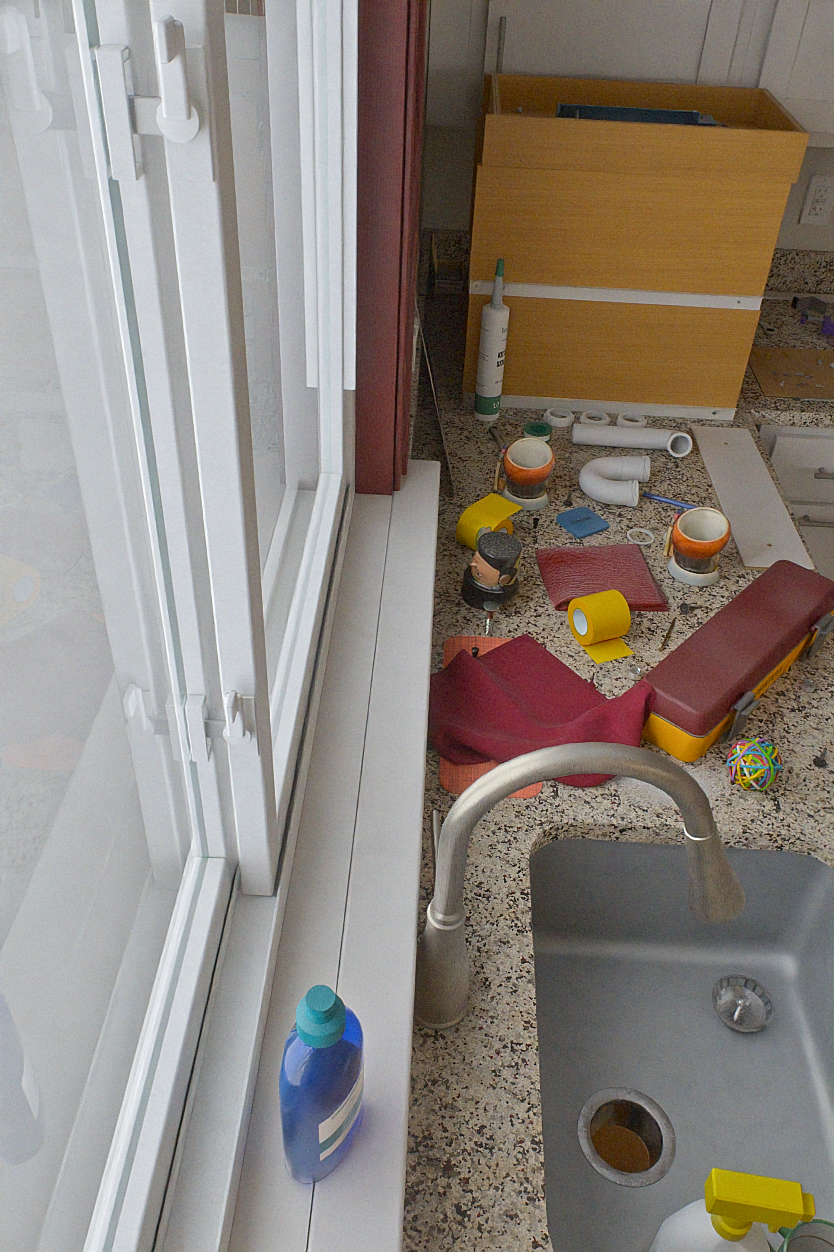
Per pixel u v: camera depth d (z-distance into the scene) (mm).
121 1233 670
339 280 1241
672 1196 1135
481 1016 1029
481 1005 1038
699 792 845
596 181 1765
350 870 1013
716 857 888
